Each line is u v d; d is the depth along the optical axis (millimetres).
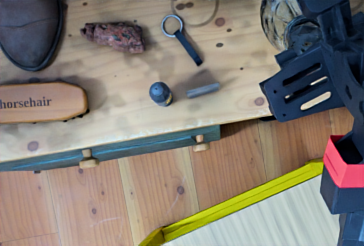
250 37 994
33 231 1758
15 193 1746
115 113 1002
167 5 986
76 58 992
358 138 540
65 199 1750
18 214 1752
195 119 1005
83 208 1754
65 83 954
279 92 597
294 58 623
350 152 557
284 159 1751
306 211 1128
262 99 1004
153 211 1759
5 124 1000
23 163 1196
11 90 952
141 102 1001
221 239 1130
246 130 1741
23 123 1001
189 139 1300
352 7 992
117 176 1747
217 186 1755
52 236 1760
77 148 1010
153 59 994
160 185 1752
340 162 530
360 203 559
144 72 996
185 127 1007
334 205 558
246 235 1131
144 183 1750
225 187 1756
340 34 555
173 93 1001
